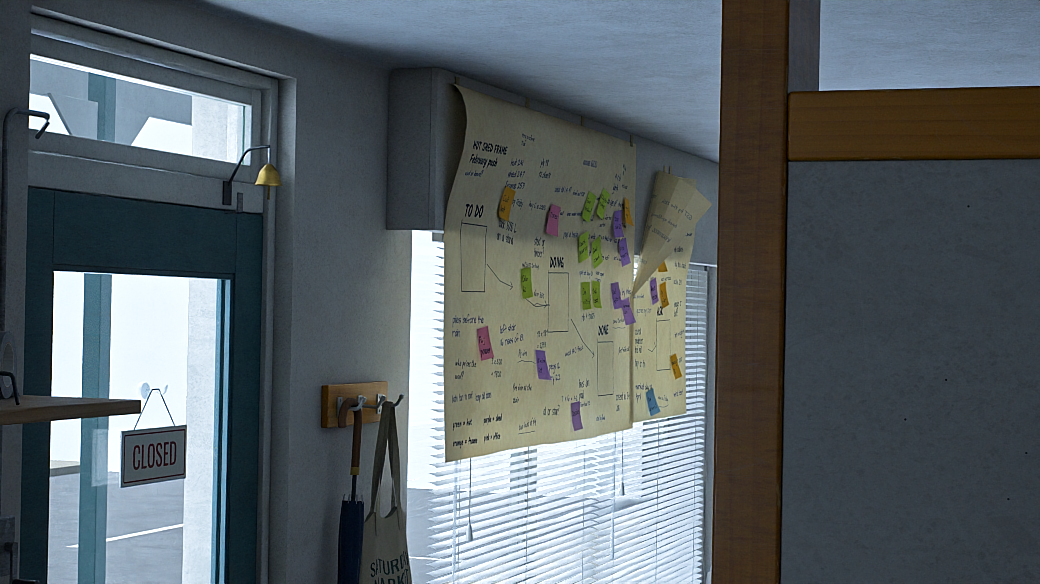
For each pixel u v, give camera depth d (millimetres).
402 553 4099
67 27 3016
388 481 4157
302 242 3737
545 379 4728
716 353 1189
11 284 2818
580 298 5051
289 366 3698
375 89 4059
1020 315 1127
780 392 1174
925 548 1144
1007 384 1129
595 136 5042
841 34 3506
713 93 4472
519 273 4596
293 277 3702
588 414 5101
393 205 4117
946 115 1140
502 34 3589
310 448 3786
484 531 4584
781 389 1174
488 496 4611
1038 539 1121
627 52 3802
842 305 1164
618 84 4333
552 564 5084
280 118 3713
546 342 4788
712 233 6442
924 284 1147
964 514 1137
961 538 1137
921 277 1148
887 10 3224
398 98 4116
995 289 1132
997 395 1131
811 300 1171
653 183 5728
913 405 1148
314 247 3789
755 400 1179
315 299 3797
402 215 4109
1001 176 1132
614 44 3693
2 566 2758
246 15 3417
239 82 3583
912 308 1149
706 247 6365
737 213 1185
